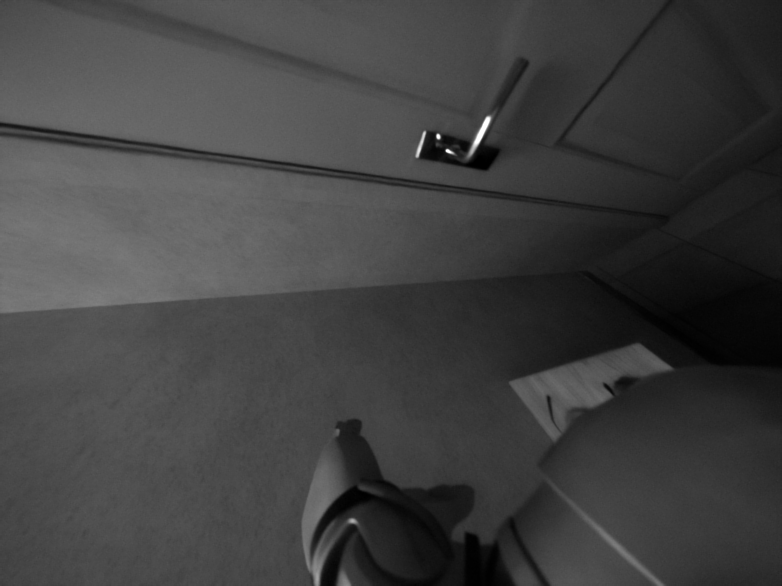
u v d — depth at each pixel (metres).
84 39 0.181
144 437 0.302
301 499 0.292
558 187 0.500
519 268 0.824
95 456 0.279
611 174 0.513
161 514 0.257
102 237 0.315
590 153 0.448
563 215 0.580
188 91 0.221
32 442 0.276
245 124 0.255
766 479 0.066
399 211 0.428
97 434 0.294
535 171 0.440
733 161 0.612
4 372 0.319
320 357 0.443
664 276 0.844
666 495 0.074
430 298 0.656
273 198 0.325
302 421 0.356
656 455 0.082
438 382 0.461
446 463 0.358
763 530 0.062
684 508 0.070
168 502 0.265
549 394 0.414
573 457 0.097
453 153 0.339
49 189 0.254
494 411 0.442
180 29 0.192
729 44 0.337
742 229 0.684
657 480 0.077
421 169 0.366
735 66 0.377
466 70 0.274
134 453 0.288
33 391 0.311
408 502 0.121
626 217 0.694
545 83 0.307
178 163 0.260
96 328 0.389
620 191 0.583
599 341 0.687
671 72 0.348
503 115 0.329
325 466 0.172
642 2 0.262
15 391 0.306
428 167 0.367
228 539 0.255
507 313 0.687
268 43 0.216
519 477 0.367
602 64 0.307
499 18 0.245
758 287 0.675
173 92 0.219
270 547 0.257
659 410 0.092
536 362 0.563
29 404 0.300
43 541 0.228
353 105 0.268
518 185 0.460
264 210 0.349
